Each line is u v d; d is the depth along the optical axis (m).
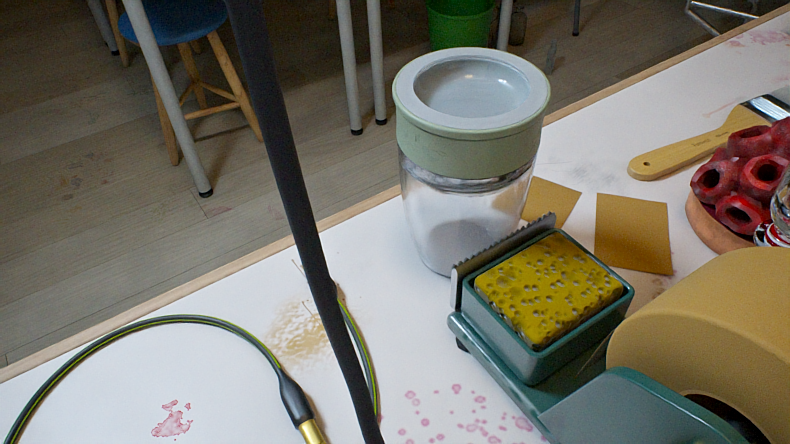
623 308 0.287
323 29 2.475
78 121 2.030
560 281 0.286
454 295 0.307
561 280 0.287
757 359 0.164
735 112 0.455
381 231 0.384
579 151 0.438
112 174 1.814
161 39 1.504
